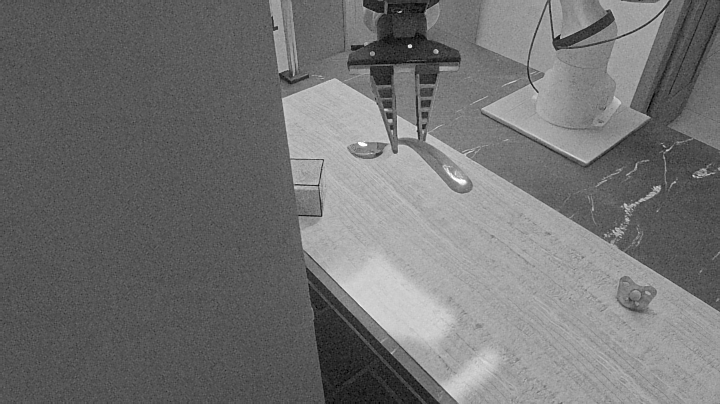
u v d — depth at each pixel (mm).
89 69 284
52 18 257
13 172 285
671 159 1021
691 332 698
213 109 352
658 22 1939
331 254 830
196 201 385
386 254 828
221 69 340
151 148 336
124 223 353
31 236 312
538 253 823
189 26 309
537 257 817
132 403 458
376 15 542
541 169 1001
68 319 364
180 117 339
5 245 304
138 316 408
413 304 750
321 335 1604
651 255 818
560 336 701
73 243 335
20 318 337
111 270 367
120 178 333
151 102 319
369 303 753
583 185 961
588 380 648
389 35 526
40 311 345
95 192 326
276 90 379
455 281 782
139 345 425
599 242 839
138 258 377
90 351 393
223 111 358
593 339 695
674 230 862
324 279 794
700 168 997
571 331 707
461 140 1084
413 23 506
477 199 930
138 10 284
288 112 1179
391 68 526
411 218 893
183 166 361
